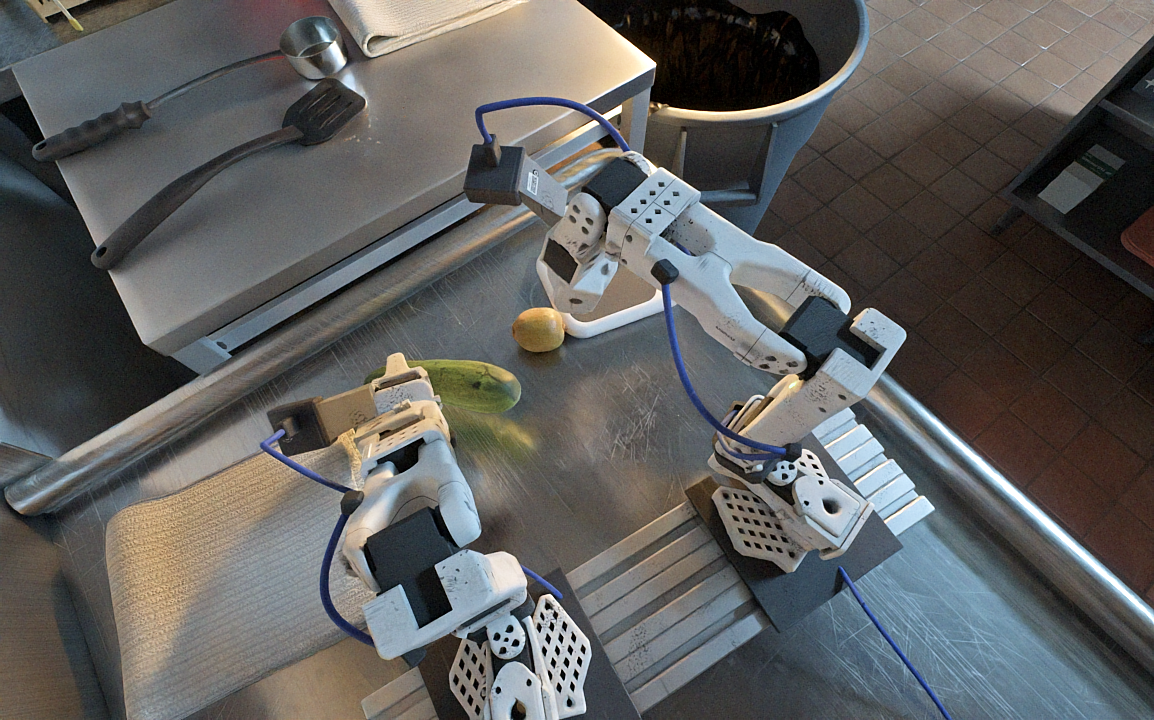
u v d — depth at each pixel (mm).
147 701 436
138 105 632
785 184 1861
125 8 849
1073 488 1408
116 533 492
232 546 500
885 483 494
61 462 512
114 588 474
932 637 476
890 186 1850
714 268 288
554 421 565
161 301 546
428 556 231
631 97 706
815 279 287
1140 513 1380
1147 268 1485
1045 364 1559
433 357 599
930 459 520
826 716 452
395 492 286
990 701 455
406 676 432
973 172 1872
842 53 971
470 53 702
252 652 461
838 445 509
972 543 509
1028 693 457
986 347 1585
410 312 624
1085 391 1523
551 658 416
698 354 596
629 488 535
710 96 1332
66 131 622
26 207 1033
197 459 552
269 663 457
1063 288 1670
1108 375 1543
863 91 2051
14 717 389
